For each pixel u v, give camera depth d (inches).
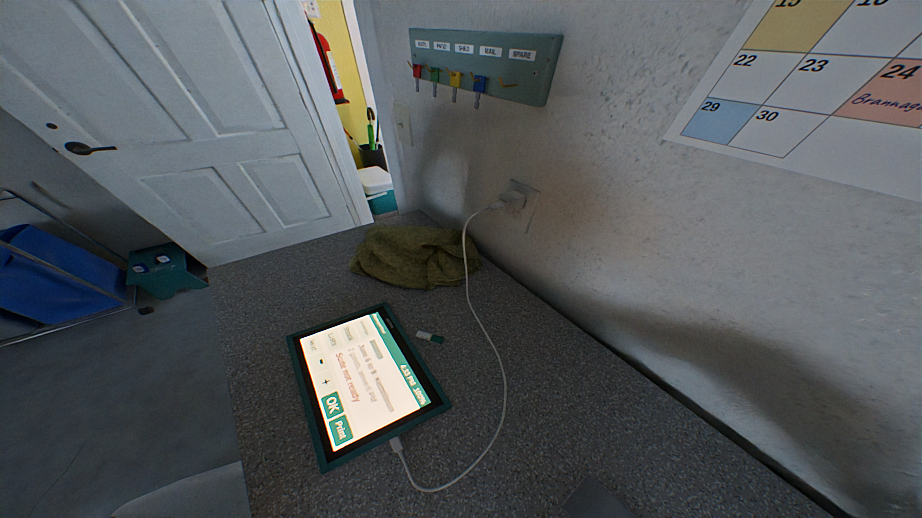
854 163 7.62
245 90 47.13
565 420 15.83
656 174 12.03
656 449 14.79
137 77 40.57
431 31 17.17
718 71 8.73
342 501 13.09
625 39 10.47
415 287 23.06
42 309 50.33
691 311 14.02
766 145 8.73
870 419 10.62
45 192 50.20
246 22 41.44
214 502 26.63
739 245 11.02
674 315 14.89
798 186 8.96
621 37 10.53
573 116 13.58
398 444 14.63
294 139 56.05
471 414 16.03
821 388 11.35
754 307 11.73
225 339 19.62
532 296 22.92
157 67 40.58
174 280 60.44
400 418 15.54
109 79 39.39
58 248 52.07
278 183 61.08
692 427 15.61
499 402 16.54
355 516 12.70
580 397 16.80
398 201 38.63
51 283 47.03
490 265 25.77
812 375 11.36
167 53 40.23
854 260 8.85
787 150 8.44
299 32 46.14
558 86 13.39
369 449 14.40
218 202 58.14
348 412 15.74
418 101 23.33
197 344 54.19
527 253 22.39
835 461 12.37
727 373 14.23
